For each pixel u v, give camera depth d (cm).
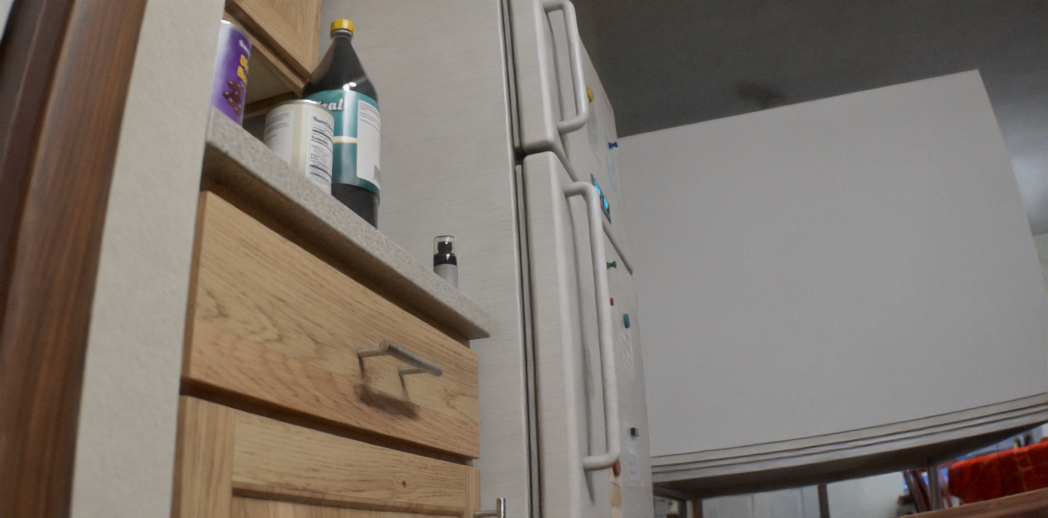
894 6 277.4
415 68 146.4
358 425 76.8
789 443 190.4
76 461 40.8
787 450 190.8
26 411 37.0
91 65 46.2
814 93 339.1
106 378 44.4
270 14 135.3
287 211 72.7
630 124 369.0
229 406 62.3
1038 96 330.5
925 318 185.8
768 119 228.0
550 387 112.0
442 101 140.7
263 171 67.4
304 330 71.3
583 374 118.0
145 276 49.4
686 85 336.8
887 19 285.4
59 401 38.8
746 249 216.1
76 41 45.6
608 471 124.2
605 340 114.5
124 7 49.5
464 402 103.7
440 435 94.5
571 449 107.1
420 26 150.0
